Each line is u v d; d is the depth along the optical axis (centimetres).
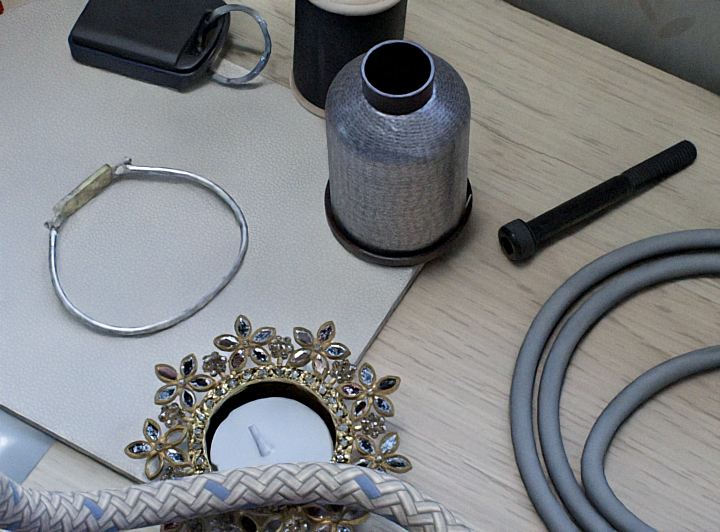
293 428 54.2
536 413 56.3
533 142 61.9
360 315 57.8
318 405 54.7
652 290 58.6
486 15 65.0
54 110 62.5
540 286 58.8
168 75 62.2
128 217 60.1
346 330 57.5
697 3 61.6
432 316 58.3
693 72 64.5
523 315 58.2
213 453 53.8
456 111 54.5
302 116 62.2
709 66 63.8
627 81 63.2
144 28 62.8
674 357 56.6
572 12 65.6
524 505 54.6
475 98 63.0
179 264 59.0
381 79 55.6
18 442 56.1
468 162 61.5
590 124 62.3
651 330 57.8
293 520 51.8
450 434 56.0
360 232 58.0
